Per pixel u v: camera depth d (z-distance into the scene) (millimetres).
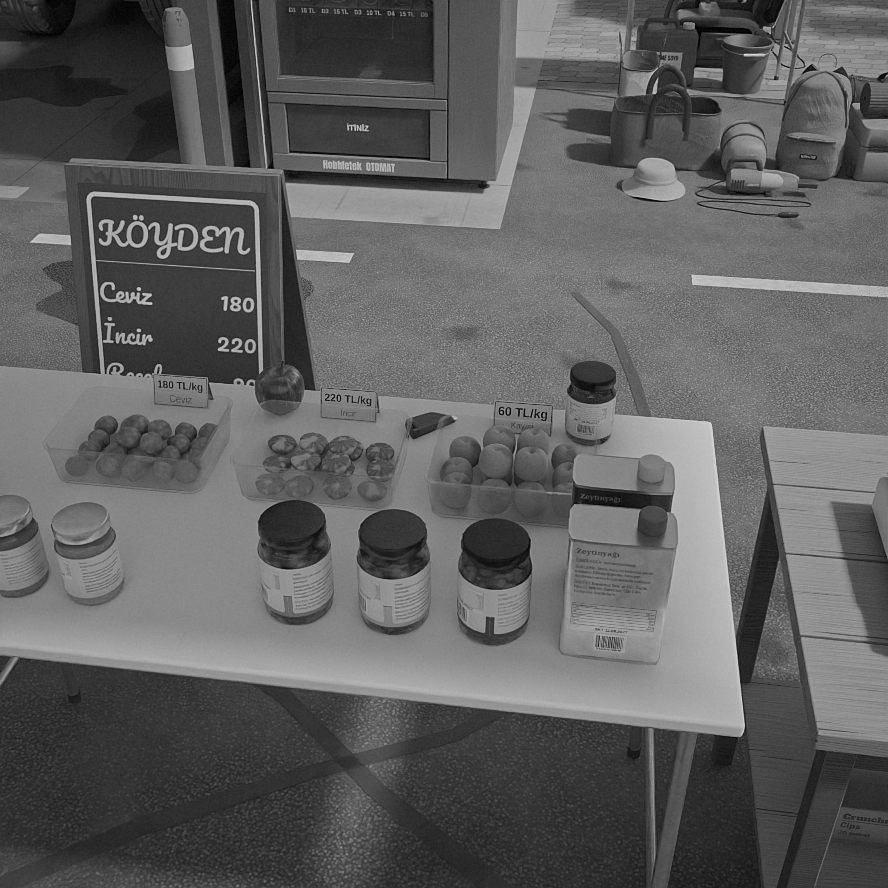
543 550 1432
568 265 3855
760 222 4180
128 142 4931
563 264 3862
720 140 4969
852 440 1648
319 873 1846
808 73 4455
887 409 3069
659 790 1988
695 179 4559
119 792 1982
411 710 2146
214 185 2423
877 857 1622
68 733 2096
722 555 1424
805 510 1504
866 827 1614
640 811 1950
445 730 2104
